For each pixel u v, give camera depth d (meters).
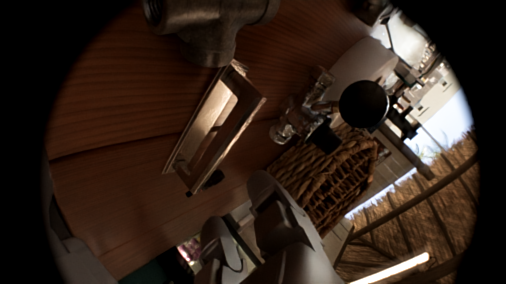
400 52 0.483
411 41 0.466
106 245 0.227
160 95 0.123
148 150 0.156
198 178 0.180
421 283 1.801
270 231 0.093
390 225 4.109
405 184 4.181
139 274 1.495
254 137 0.286
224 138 0.157
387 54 0.249
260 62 0.164
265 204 0.130
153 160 0.171
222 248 0.132
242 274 0.125
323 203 0.591
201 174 0.178
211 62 0.096
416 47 0.586
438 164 3.611
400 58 0.325
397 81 0.958
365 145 0.500
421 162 3.252
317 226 0.638
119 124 0.118
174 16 0.064
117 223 0.208
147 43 0.091
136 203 0.205
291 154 0.472
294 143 0.487
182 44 0.092
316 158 0.462
